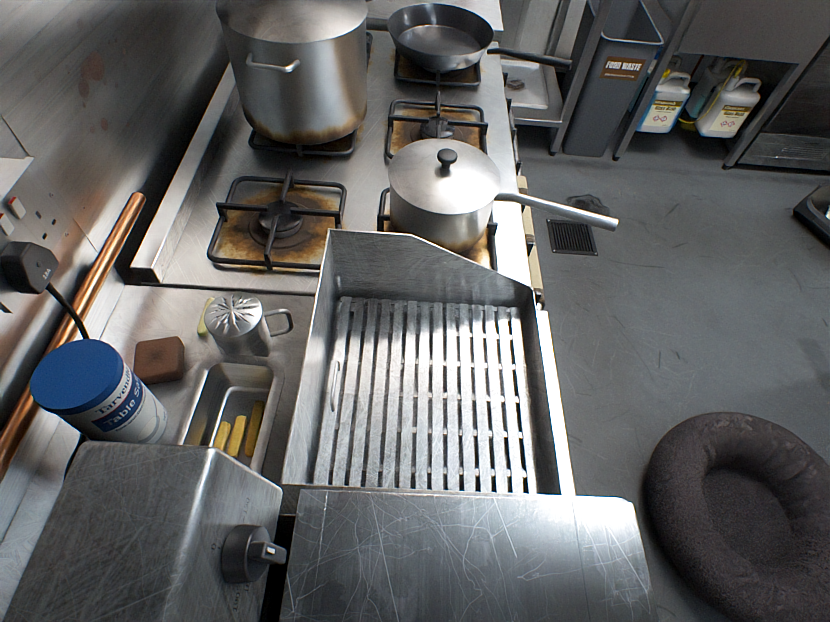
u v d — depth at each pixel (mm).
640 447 1609
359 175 973
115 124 739
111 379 499
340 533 346
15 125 551
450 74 1216
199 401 588
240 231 861
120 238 706
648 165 2507
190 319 723
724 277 2089
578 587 338
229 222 872
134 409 549
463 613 324
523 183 1240
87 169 680
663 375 1778
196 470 276
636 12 2277
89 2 662
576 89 2185
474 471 604
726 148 2652
